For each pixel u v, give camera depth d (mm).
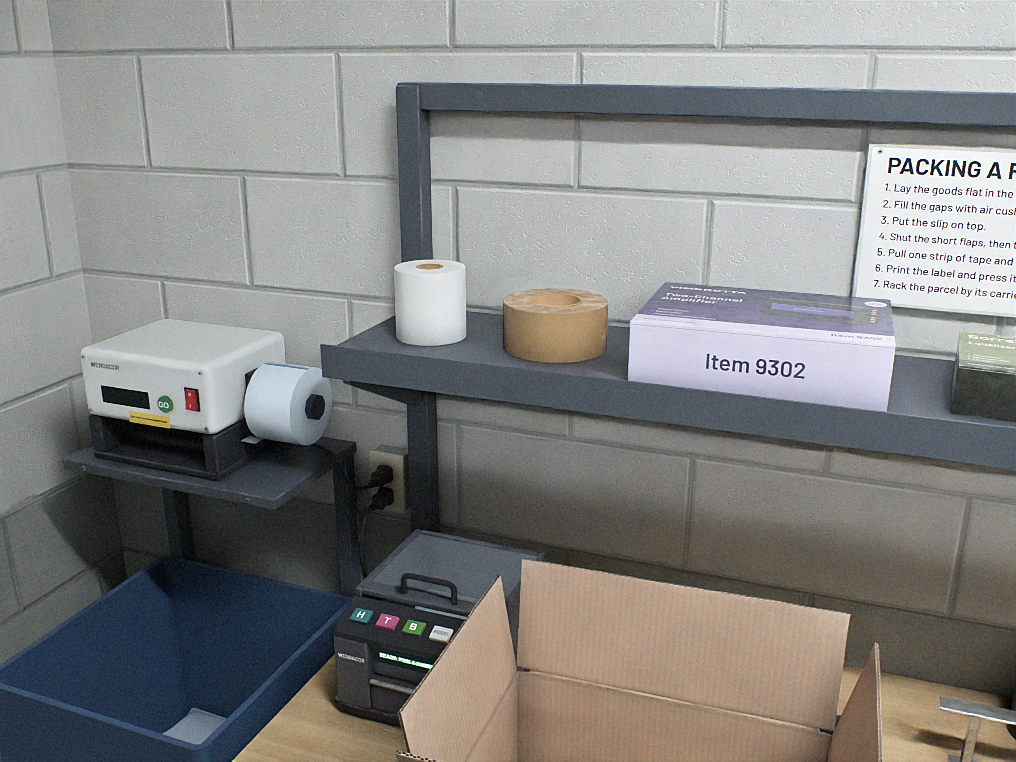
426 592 1407
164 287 1813
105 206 1807
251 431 1585
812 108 1265
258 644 1917
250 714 1507
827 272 1365
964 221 1266
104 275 1859
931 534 1423
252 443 1636
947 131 1254
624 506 1597
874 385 1119
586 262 1492
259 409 1551
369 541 1817
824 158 1320
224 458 1578
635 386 1200
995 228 1255
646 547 1605
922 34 1230
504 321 1351
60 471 1885
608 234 1466
